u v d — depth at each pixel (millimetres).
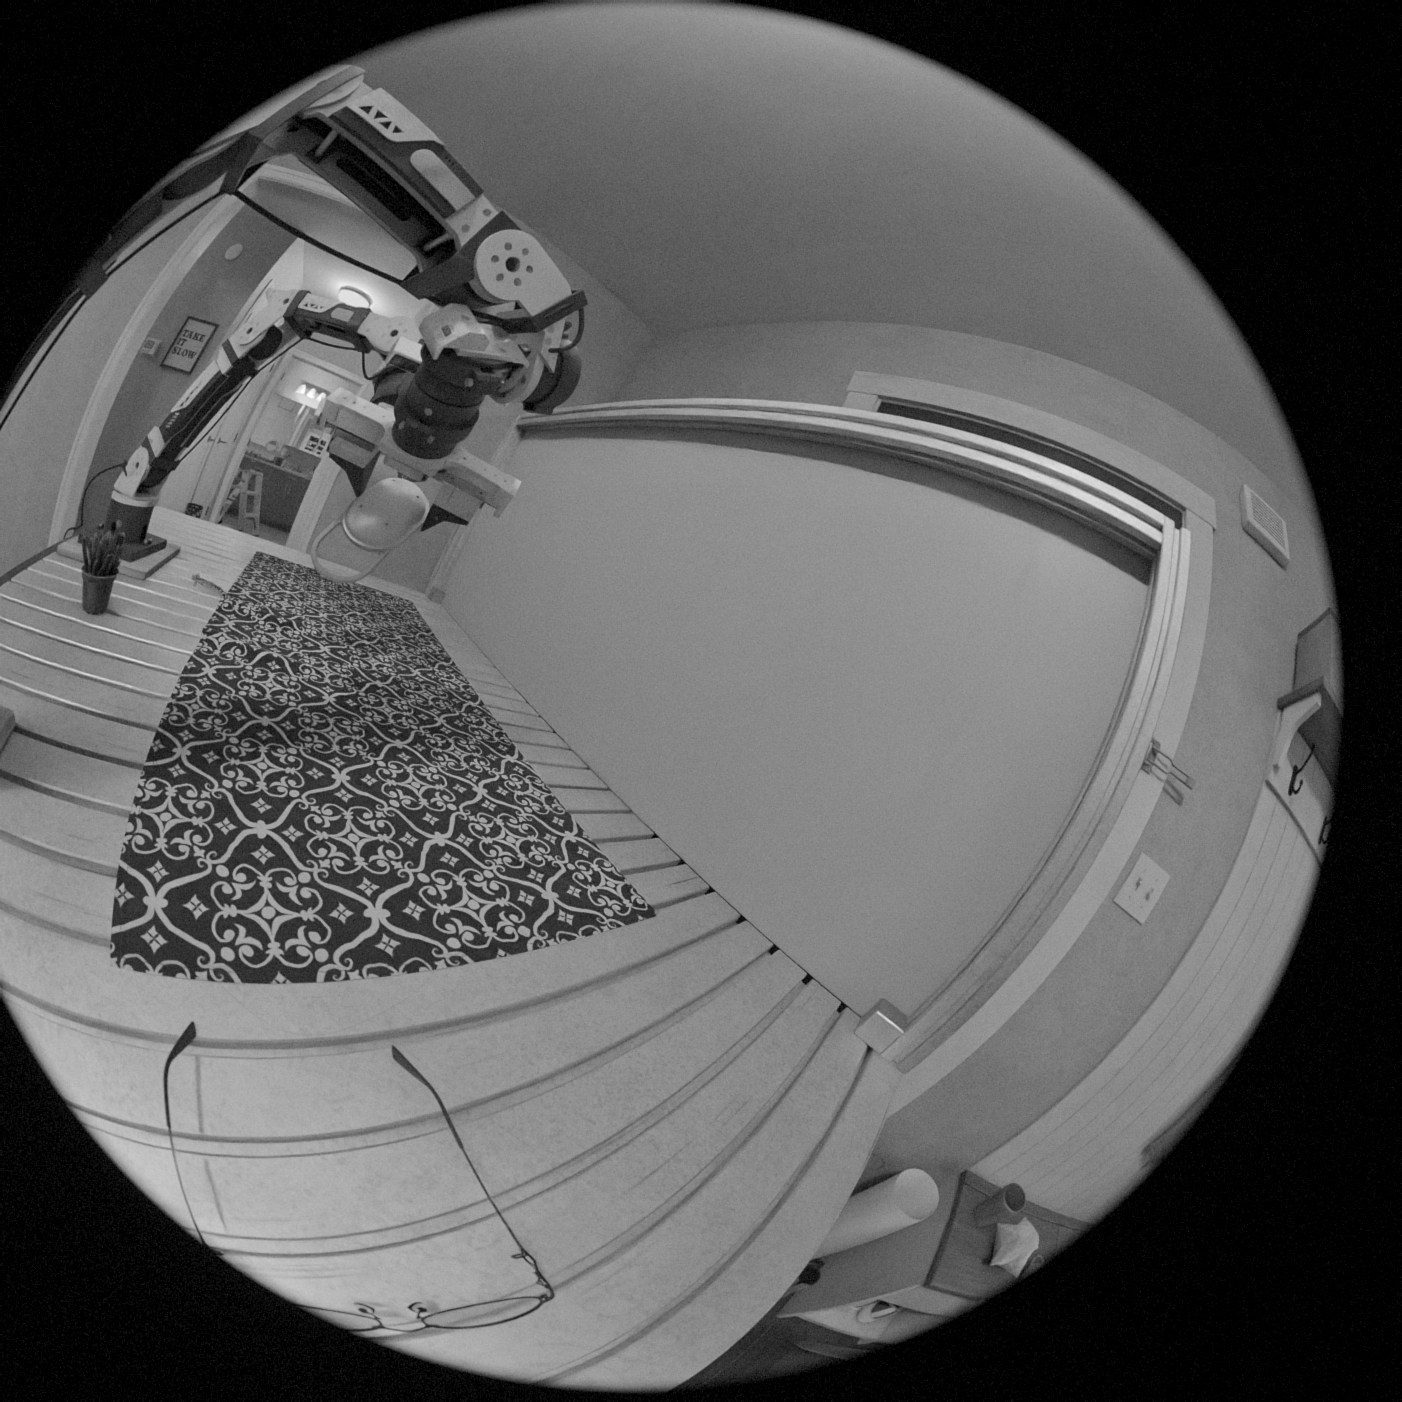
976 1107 421
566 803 509
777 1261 68
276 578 631
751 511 550
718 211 730
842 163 360
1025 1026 444
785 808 447
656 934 354
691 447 648
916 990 303
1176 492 335
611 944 316
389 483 330
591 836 467
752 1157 152
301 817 252
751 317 1243
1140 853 388
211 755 230
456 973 219
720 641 545
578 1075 195
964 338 733
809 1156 162
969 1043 503
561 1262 61
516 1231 74
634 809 579
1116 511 212
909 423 376
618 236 993
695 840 510
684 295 1264
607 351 1578
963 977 253
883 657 408
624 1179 123
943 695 360
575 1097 169
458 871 307
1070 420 545
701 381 1390
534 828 423
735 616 537
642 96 276
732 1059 249
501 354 216
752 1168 143
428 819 345
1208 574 293
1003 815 298
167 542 418
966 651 350
